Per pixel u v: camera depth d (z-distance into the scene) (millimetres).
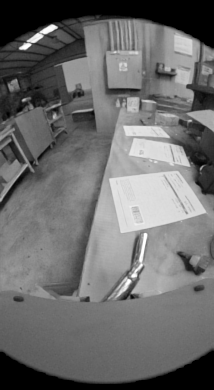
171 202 236
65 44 4256
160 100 1440
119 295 78
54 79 7355
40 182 1648
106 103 1991
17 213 1315
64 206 1324
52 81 7514
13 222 1231
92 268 172
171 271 154
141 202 243
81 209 1280
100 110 2135
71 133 2836
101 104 2020
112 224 219
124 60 1128
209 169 213
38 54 4179
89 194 1405
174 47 756
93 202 1326
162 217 216
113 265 173
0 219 1272
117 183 282
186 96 1488
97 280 159
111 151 382
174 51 827
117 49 1030
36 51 3726
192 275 142
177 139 435
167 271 155
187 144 406
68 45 4521
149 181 279
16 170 1538
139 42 847
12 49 2075
